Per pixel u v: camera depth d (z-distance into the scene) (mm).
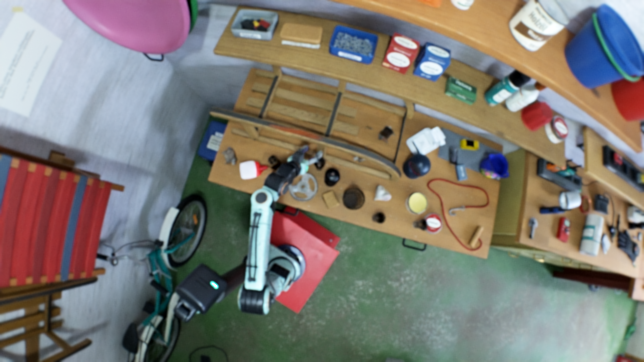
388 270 1753
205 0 697
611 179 613
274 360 1652
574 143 780
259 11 655
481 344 1669
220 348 1649
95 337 1014
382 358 1661
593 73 313
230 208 1798
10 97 433
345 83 947
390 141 1048
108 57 796
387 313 1711
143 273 1477
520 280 1741
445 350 1667
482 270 1754
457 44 623
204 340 1660
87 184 611
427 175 1031
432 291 1733
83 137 806
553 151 651
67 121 701
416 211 981
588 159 621
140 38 728
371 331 1691
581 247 864
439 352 1665
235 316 1694
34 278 441
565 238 872
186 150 1708
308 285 1073
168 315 1356
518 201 972
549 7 275
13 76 420
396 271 1753
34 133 565
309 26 648
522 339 1666
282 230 1104
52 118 627
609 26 276
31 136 555
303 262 1042
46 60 520
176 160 1614
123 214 1189
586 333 1649
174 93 1361
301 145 1040
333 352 1667
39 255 459
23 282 404
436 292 1732
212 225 1780
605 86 364
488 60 628
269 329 1685
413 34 654
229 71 1197
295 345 1672
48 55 520
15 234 385
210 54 1060
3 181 338
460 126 1077
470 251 990
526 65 358
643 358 1282
